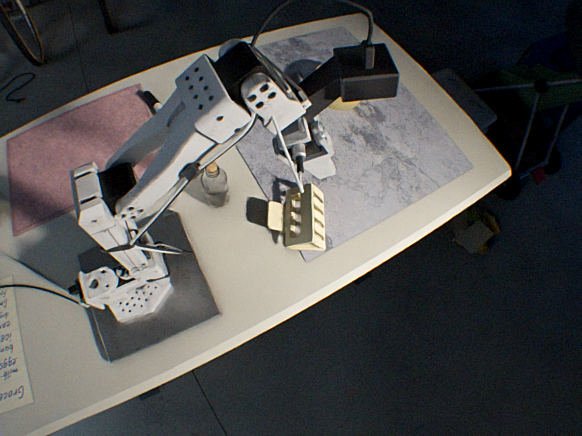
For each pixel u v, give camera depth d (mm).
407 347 1276
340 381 1204
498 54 2275
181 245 480
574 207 1682
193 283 458
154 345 428
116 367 408
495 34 2427
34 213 486
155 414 1088
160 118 225
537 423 1147
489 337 1311
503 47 2345
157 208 513
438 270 1430
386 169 580
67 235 480
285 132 256
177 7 2110
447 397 1193
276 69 220
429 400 1186
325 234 518
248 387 1169
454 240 1501
